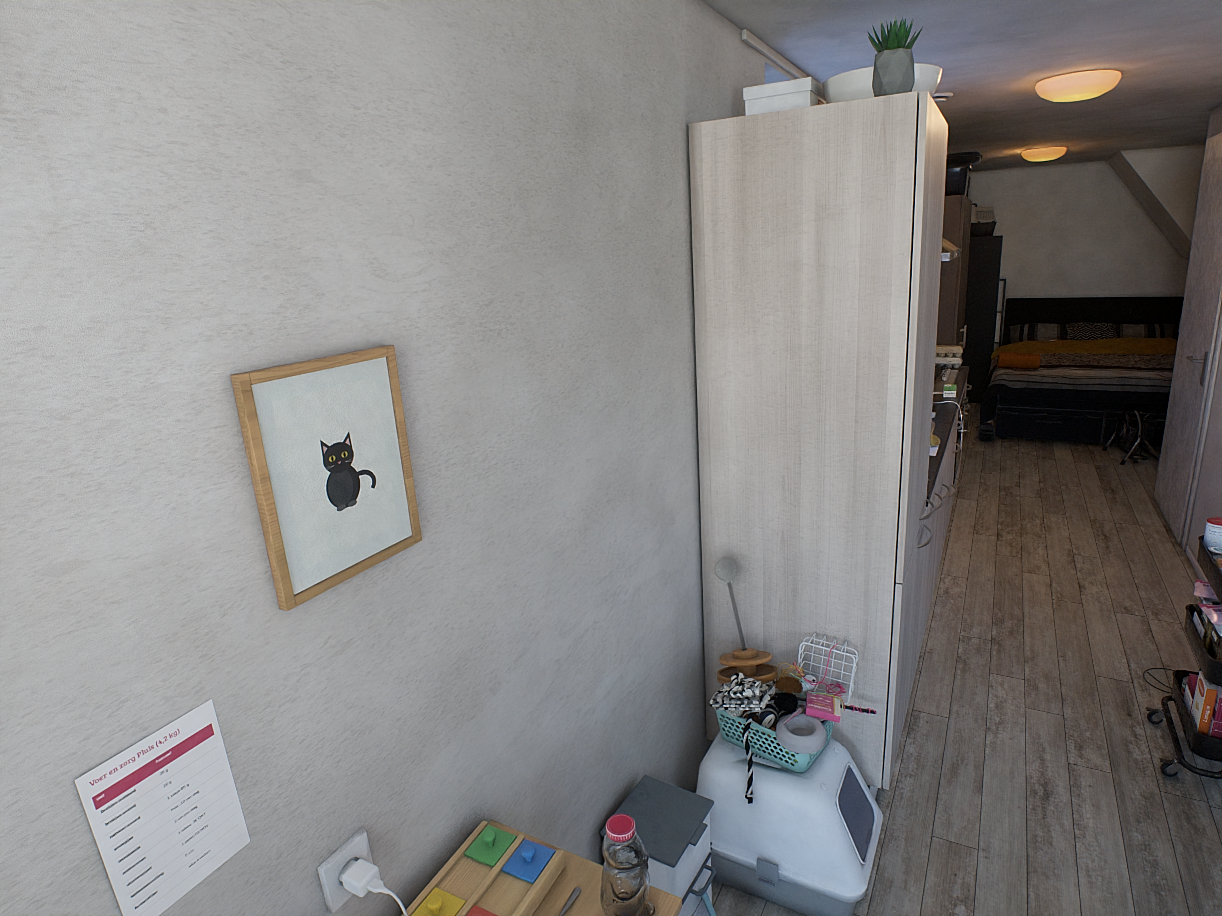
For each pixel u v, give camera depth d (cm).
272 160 81.6
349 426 93.5
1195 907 181.1
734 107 211.3
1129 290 703.4
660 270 175.3
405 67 98.0
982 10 203.1
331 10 86.7
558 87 130.8
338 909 99.3
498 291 120.3
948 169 445.5
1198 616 239.8
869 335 174.0
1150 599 335.7
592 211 145.0
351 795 100.0
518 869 113.3
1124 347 627.6
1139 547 390.9
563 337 139.2
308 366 86.4
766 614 209.4
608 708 169.4
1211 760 231.6
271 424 83.2
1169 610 324.9
